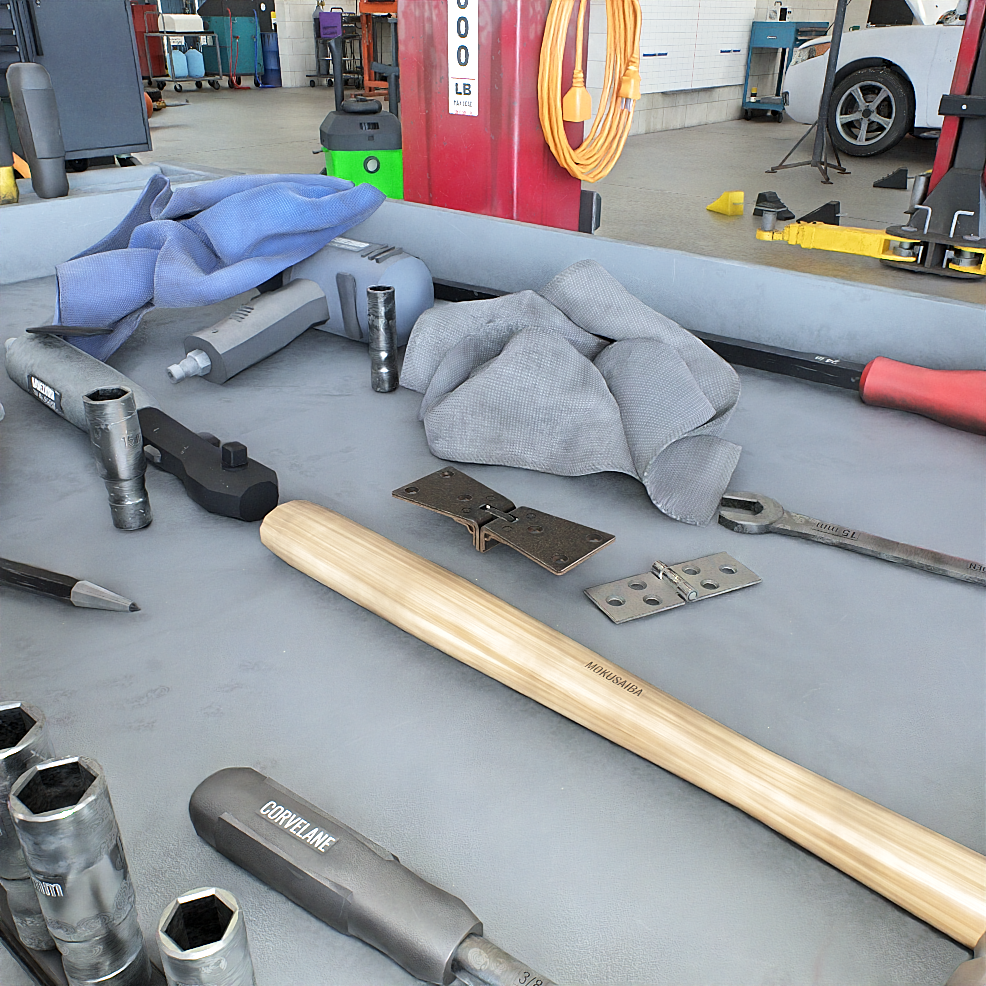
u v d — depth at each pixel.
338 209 0.626
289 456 0.501
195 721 0.315
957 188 3.844
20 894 0.217
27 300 0.761
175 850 0.266
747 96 9.482
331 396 0.580
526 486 0.473
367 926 0.231
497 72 1.451
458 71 1.499
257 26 12.365
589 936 0.243
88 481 0.473
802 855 0.267
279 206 0.618
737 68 9.125
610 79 1.529
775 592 0.388
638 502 0.459
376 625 0.365
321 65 12.640
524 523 0.406
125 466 0.409
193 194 0.645
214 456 0.447
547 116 1.436
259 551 0.413
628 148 7.400
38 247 0.824
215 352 0.578
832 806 0.254
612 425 0.468
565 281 0.516
